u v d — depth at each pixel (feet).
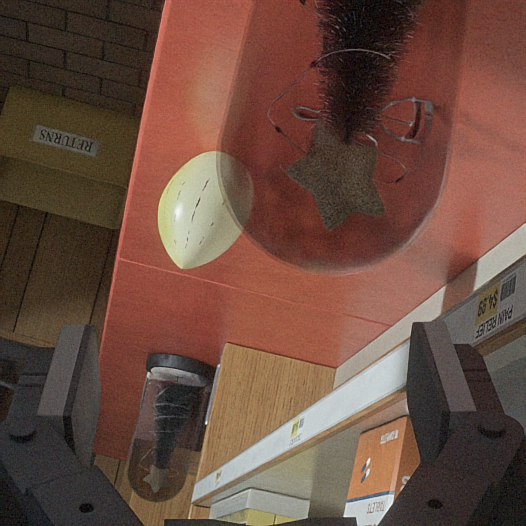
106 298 10.309
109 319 4.703
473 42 2.019
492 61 2.069
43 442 0.580
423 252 3.150
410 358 0.734
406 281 3.427
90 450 0.688
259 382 4.616
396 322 3.878
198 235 2.600
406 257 3.219
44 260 10.304
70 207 10.243
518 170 2.503
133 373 5.748
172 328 4.624
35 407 0.640
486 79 2.140
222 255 3.549
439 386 0.641
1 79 9.213
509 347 1.352
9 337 9.997
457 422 0.620
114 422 7.617
